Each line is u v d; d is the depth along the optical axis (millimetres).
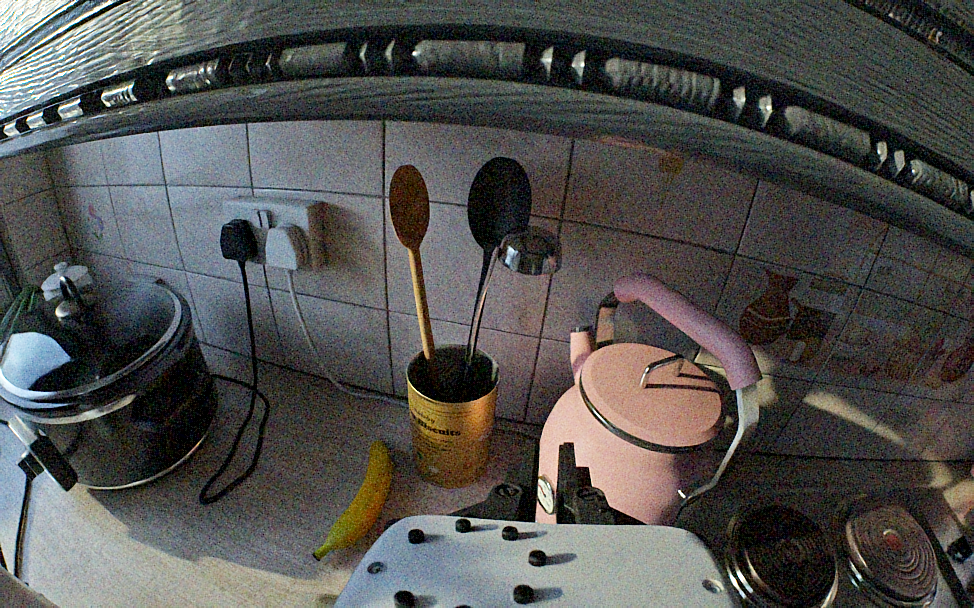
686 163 349
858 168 59
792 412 470
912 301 354
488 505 126
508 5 62
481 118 69
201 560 299
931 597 252
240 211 423
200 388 359
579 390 338
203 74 70
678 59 58
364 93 68
